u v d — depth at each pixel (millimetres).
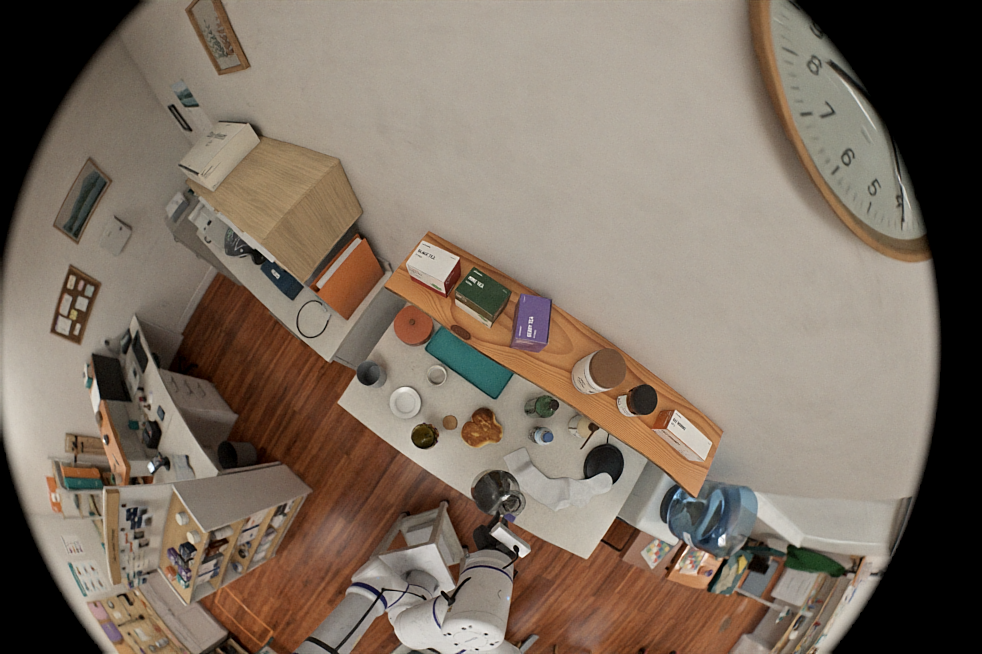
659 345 552
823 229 121
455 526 1824
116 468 811
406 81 322
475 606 330
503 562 448
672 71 139
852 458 190
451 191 543
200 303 2220
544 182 392
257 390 2030
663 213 301
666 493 967
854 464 184
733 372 429
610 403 645
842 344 163
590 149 292
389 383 1156
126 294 1291
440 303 700
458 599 355
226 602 1485
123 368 1308
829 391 222
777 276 223
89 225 627
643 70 159
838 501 339
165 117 818
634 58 152
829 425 248
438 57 261
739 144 151
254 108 539
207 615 1296
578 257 499
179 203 1218
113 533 348
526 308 607
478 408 1135
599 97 219
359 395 1144
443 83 303
